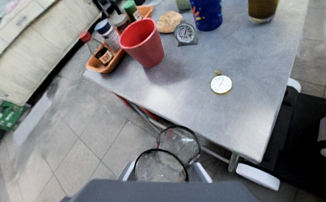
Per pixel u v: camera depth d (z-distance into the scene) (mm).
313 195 655
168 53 431
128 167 129
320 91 856
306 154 618
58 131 1526
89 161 1208
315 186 556
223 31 399
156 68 419
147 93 386
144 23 395
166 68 405
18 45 1627
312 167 589
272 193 720
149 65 414
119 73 465
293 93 728
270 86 285
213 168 879
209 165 895
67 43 2071
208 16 376
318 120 660
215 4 353
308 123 670
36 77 1884
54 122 1623
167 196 73
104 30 435
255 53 332
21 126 1850
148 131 1153
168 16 478
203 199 71
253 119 269
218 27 413
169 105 347
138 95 394
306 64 964
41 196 1206
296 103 731
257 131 257
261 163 634
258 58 323
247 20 388
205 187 81
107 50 457
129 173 117
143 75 423
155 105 360
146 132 1155
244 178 798
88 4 2107
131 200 69
